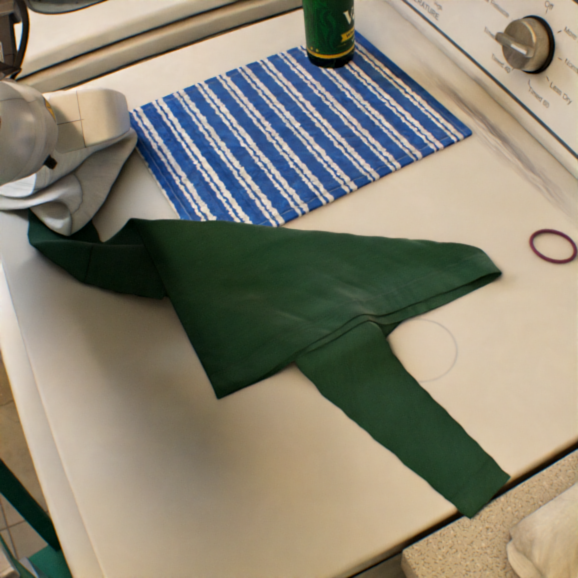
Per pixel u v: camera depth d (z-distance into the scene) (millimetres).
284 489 598
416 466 604
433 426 626
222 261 734
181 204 803
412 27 1006
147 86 948
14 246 782
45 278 751
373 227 776
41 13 1033
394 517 578
